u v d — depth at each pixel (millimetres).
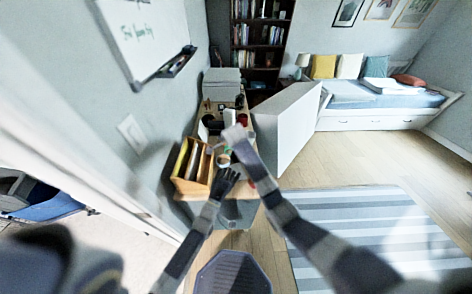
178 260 380
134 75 393
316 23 2018
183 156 648
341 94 1884
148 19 467
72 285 126
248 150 393
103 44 308
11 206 943
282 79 2418
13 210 968
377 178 1636
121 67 355
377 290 160
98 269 147
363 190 1517
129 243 1159
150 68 475
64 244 133
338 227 1251
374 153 1933
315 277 1010
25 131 190
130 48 378
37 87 188
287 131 1327
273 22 1976
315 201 1426
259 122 1261
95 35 289
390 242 1166
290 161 1675
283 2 1830
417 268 1043
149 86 487
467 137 1848
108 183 309
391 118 2103
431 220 1291
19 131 190
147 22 461
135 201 391
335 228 1245
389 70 2535
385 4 1883
